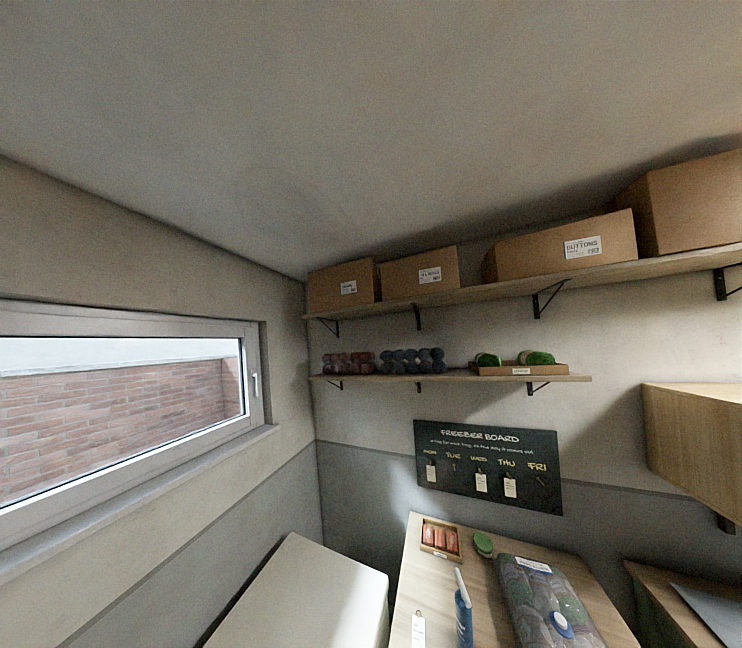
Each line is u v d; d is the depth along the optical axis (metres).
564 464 0.771
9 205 0.387
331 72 0.310
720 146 0.481
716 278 0.602
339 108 0.361
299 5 0.243
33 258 0.409
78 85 0.296
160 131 0.371
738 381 0.585
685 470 0.554
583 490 0.745
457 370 0.879
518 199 0.648
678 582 0.602
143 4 0.232
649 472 0.668
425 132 0.416
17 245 0.393
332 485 1.258
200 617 0.627
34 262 0.410
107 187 0.480
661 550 0.653
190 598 0.609
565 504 0.768
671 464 0.590
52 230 0.434
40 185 0.422
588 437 0.741
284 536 0.994
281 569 0.777
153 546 0.544
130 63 0.279
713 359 0.608
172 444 0.656
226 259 0.833
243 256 0.904
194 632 0.608
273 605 0.661
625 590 0.689
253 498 0.854
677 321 0.642
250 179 0.499
